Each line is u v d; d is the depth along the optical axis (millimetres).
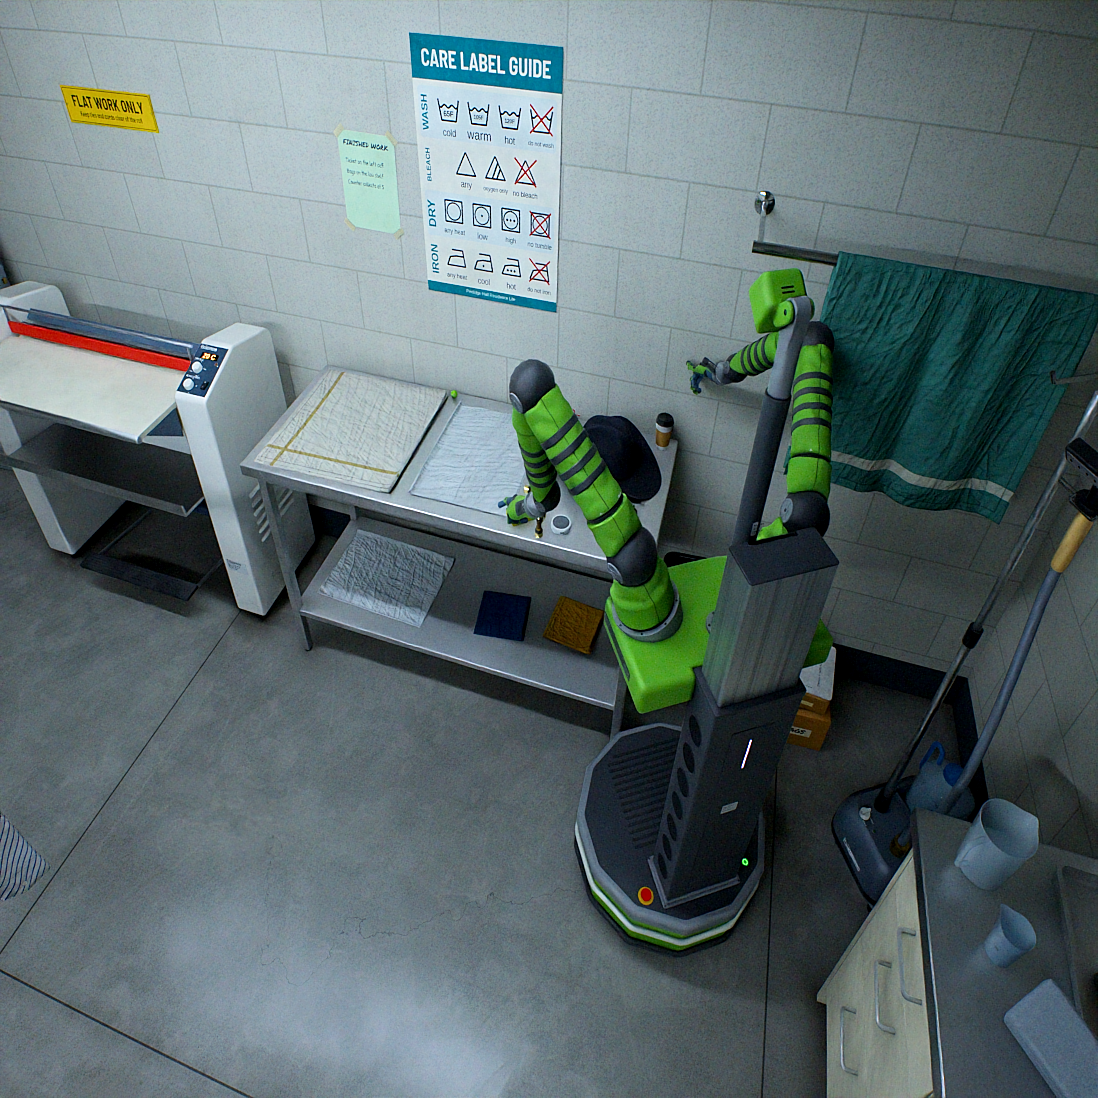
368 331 2750
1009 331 1743
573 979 2181
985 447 1940
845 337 1887
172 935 2242
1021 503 2316
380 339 2754
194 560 3369
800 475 1686
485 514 2282
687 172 2080
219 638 3057
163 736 2728
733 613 1434
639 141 2074
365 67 2196
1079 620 2070
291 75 2282
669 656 1655
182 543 3445
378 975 2179
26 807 2518
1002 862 1494
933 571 2562
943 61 1746
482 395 2752
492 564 3065
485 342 2616
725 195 2082
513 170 2230
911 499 2055
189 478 2817
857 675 2948
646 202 2164
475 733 2767
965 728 2715
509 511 1994
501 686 2918
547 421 1494
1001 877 1472
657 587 1621
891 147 1884
